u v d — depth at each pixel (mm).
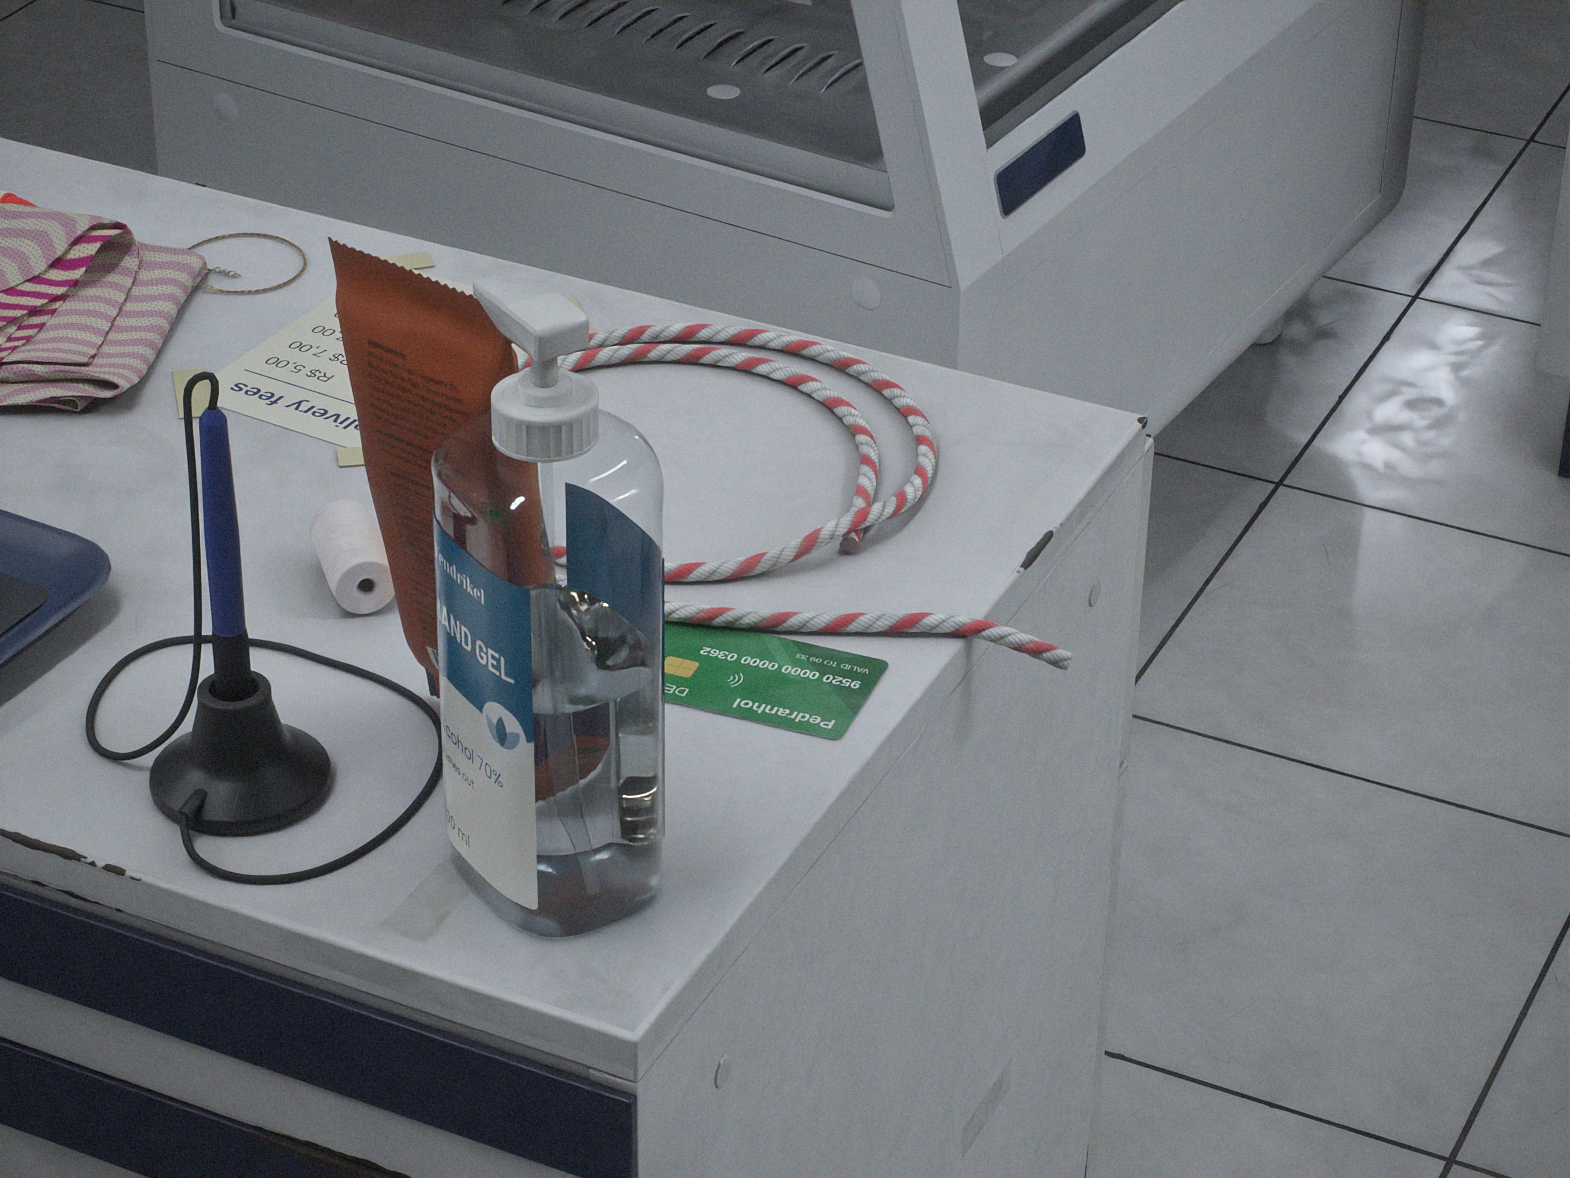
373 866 1195
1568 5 4171
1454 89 3966
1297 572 3106
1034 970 1512
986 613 1335
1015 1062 1520
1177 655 2992
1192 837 2775
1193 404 3354
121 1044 1231
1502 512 3198
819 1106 1299
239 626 1195
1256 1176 2446
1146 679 2961
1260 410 3347
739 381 1481
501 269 1562
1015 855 1445
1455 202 3726
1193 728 2902
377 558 1315
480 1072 1153
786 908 1215
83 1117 1255
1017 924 1472
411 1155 1192
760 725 1269
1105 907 1591
